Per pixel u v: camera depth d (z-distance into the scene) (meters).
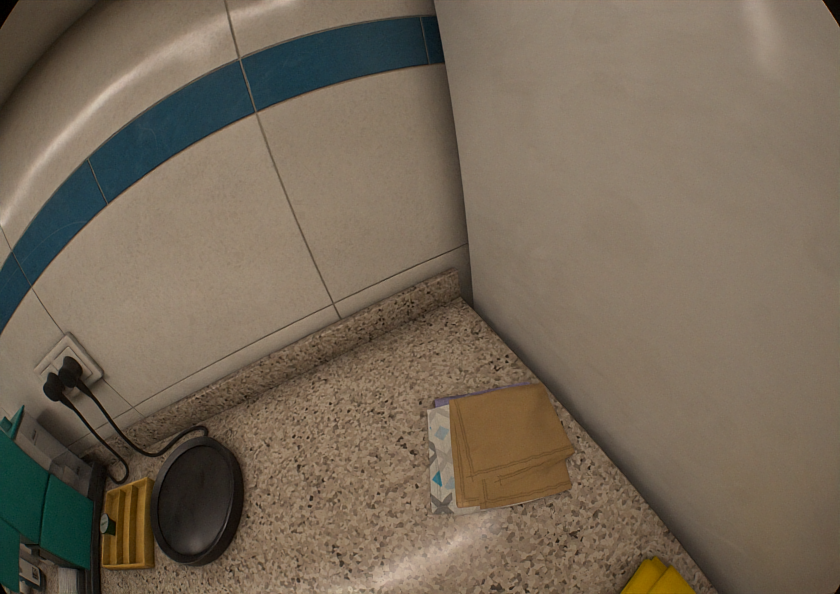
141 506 0.235
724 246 0.096
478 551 0.201
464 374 0.351
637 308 0.175
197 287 0.277
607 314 0.207
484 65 0.203
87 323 0.206
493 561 0.191
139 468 0.289
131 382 0.276
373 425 0.321
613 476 0.217
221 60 0.170
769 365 0.078
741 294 0.092
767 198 0.062
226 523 0.219
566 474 0.232
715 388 0.121
